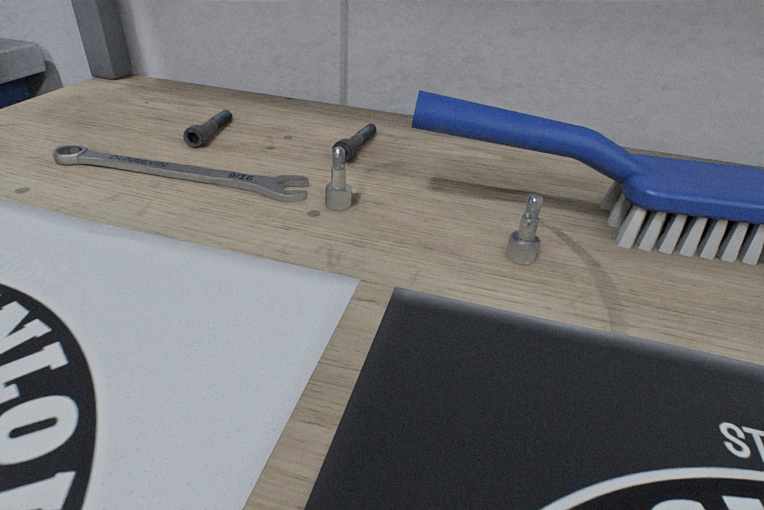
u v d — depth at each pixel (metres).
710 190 0.283
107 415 0.183
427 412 0.192
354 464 0.172
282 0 0.467
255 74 0.516
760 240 0.287
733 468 0.180
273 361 0.210
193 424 0.182
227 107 0.469
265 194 0.329
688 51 0.403
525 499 0.166
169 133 0.409
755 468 0.180
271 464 0.171
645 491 0.170
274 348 0.216
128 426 0.180
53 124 0.410
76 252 0.265
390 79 0.481
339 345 0.220
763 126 0.417
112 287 0.242
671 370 0.217
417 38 0.453
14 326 0.216
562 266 0.281
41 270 0.250
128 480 0.163
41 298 0.232
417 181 0.361
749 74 0.400
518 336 0.231
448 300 0.249
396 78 0.478
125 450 0.172
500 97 0.462
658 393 0.206
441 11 0.436
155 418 0.183
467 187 0.357
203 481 0.164
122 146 0.382
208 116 0.446
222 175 0.338
